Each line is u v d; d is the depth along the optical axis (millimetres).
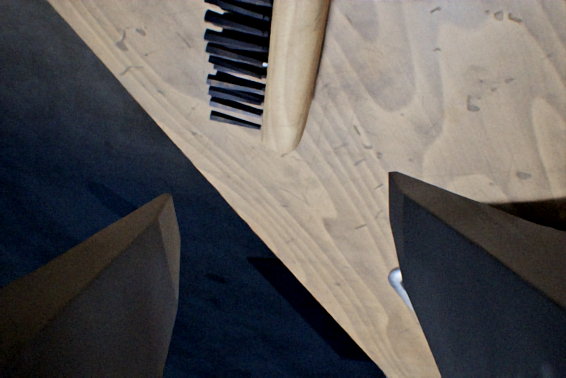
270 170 389
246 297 3011
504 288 81
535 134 303
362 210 397
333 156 361
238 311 3180
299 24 247
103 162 2364
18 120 2288
